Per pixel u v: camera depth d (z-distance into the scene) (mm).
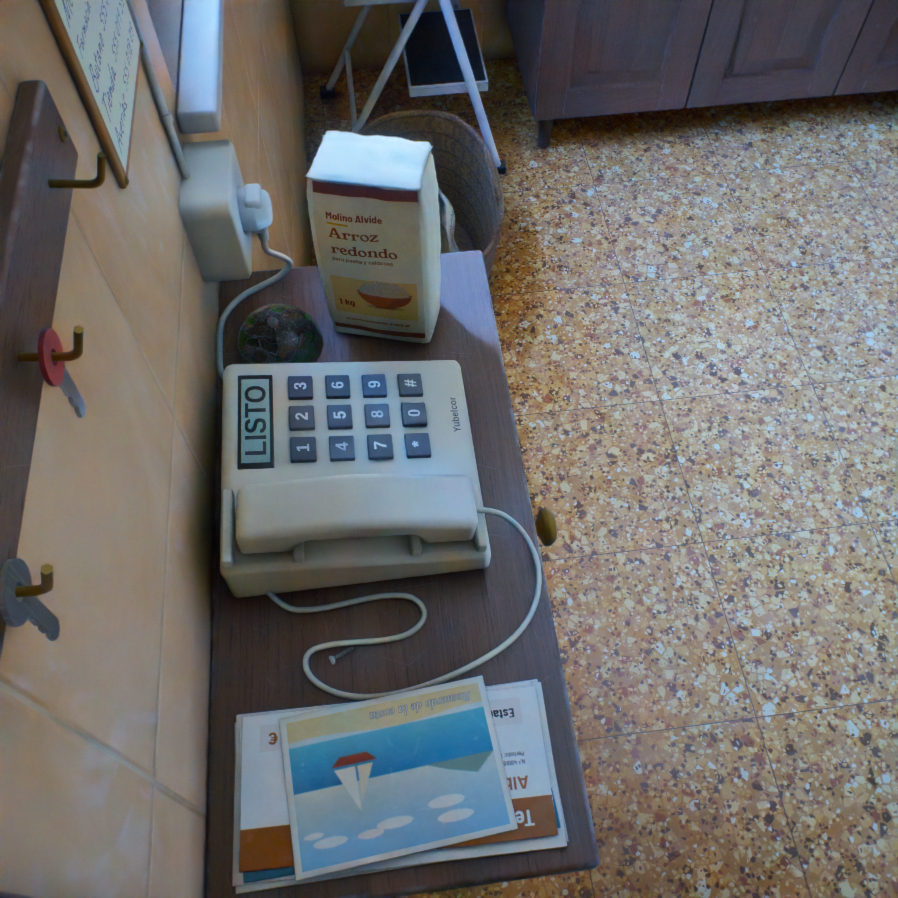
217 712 616
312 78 2364
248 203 734
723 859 1343
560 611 1557
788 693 1478
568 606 1562
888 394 1805
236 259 747
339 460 671
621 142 2222
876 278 1975
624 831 1365
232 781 591
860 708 1464
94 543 430
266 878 555
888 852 1348
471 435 708
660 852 1349
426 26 2104
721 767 1415
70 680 383
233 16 1132
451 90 2000
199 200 701
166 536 559
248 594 649
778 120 2266
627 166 2175
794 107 2293
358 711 608
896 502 1671
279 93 1649
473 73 2007
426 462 683
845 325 1903
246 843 564
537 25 1920
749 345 1874
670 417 1776
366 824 569
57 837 353
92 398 450
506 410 751
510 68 2385
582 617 1551
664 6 1871
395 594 658
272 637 645
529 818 572
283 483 616
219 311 813
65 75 462
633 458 1725
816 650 1518
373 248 687
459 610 655
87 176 480
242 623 651
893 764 1417
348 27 2278
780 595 1572
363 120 2009
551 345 1876
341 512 603
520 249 2026
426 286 722
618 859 1344
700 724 1451
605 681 1490
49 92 402
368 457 677
